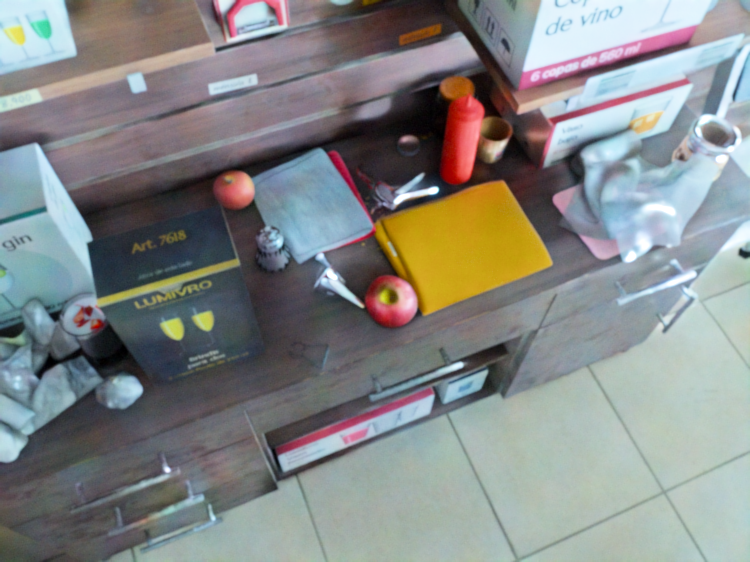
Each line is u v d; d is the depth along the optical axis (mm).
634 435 1671
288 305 1070
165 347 909
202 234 829
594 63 976
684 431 1679
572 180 1211
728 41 1020
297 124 1175
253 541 1528
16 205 884
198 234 829
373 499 1581
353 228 1122
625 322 1484
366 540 1534
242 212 1161
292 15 985
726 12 1063
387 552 1522
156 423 968
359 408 1376
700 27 1043
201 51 730
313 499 1578
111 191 1131
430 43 1146
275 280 1093
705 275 1915
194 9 752
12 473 927
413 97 1235
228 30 843
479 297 1084
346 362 1022
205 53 734
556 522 1561
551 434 1669
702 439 1669
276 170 1171
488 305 1077
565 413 1697
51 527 1142
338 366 1018
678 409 1708
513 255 1114
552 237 1146
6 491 918
